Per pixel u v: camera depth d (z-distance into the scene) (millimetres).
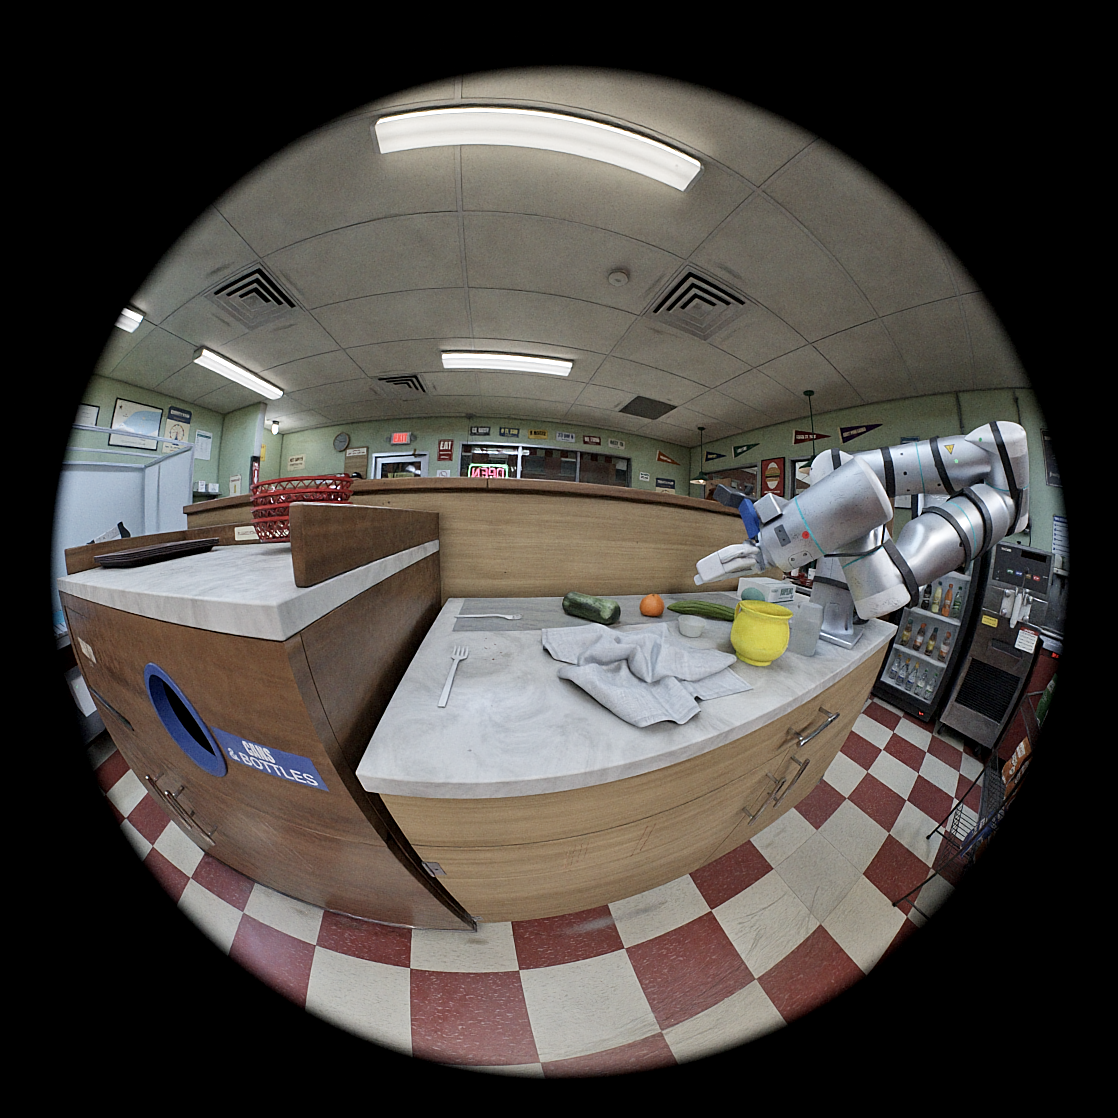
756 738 292
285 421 2368
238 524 467
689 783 274
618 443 4100
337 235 396
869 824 359
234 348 723
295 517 147
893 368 724
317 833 158
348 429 3108
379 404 2694
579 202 504
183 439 945
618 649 353
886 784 478
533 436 3801
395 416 3190
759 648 351
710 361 1738
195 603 96
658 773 249
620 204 493
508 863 244
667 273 908
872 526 200
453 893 251
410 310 1202
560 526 722
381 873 191
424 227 555
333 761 152
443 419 3453
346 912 219
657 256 794
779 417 2364
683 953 225
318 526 172
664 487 4427
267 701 127
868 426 1379
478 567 696
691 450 4376
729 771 297
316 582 172
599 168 304
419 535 482
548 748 228
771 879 377
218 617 106
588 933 341
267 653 123
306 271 517
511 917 326
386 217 417
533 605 668
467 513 662
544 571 737
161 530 610
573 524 729
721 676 346
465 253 800
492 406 3204
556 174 347
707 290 983
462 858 225
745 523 386
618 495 718
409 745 205
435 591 620
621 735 247
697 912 354
